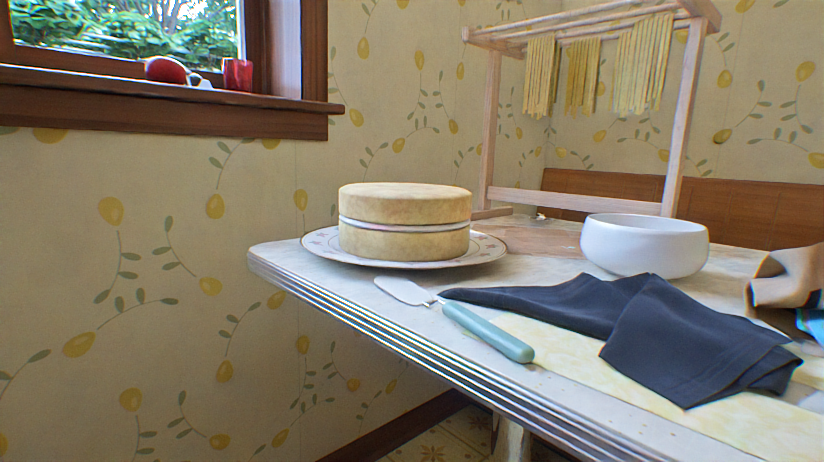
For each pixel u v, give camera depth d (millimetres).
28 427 691
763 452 237
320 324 1056
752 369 308
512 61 1408
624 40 853
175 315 818
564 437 278
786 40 1117
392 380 1271
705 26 690
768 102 1157
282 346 992
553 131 1624
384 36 1040
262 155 882
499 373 315
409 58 1106
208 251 840
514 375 312
